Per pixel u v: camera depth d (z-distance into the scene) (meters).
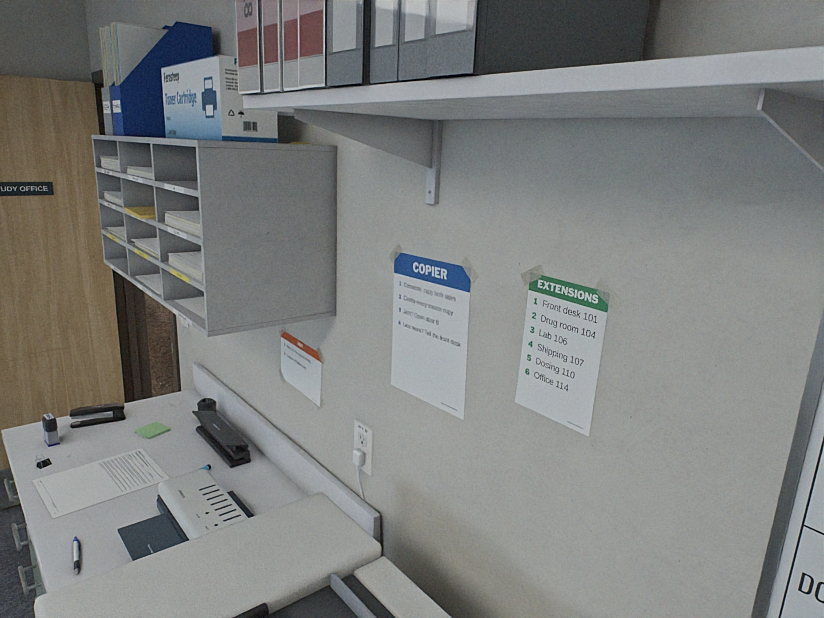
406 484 1.243
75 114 2.720
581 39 0.610
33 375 2.851
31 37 2.675
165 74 1.423
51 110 2.656
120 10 2.350
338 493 1.425
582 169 0.808
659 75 0.405
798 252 0.620
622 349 0.798
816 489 0.629
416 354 1.152
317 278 1.316
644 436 0.790
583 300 0.834
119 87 1.525
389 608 0.909
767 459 0.672
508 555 1.029
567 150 0.823
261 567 0.949
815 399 0.613
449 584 1.173
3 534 2.734
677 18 0.683
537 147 0.862
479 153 0.952
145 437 1.817
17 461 1.656
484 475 1.049
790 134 0.420
